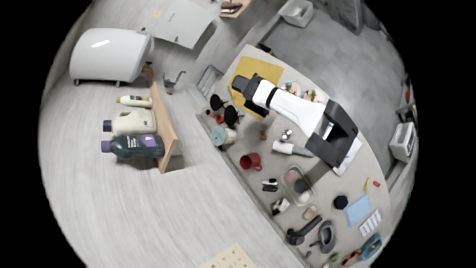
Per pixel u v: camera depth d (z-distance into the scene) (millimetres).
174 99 1076
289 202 612
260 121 744
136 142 399
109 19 334
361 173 354
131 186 389
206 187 626
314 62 1180
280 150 620
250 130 787
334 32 848
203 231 434
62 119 197
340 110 143
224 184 711
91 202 206
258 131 753
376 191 254
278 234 590
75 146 252
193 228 422
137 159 493
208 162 771
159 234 323
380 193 225
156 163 550
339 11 459
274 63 668
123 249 181
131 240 233
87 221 137
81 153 271
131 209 324
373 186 280
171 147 447
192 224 435
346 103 973
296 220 569
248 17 1179
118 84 683
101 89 560
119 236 210
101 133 417
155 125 536
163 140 485
